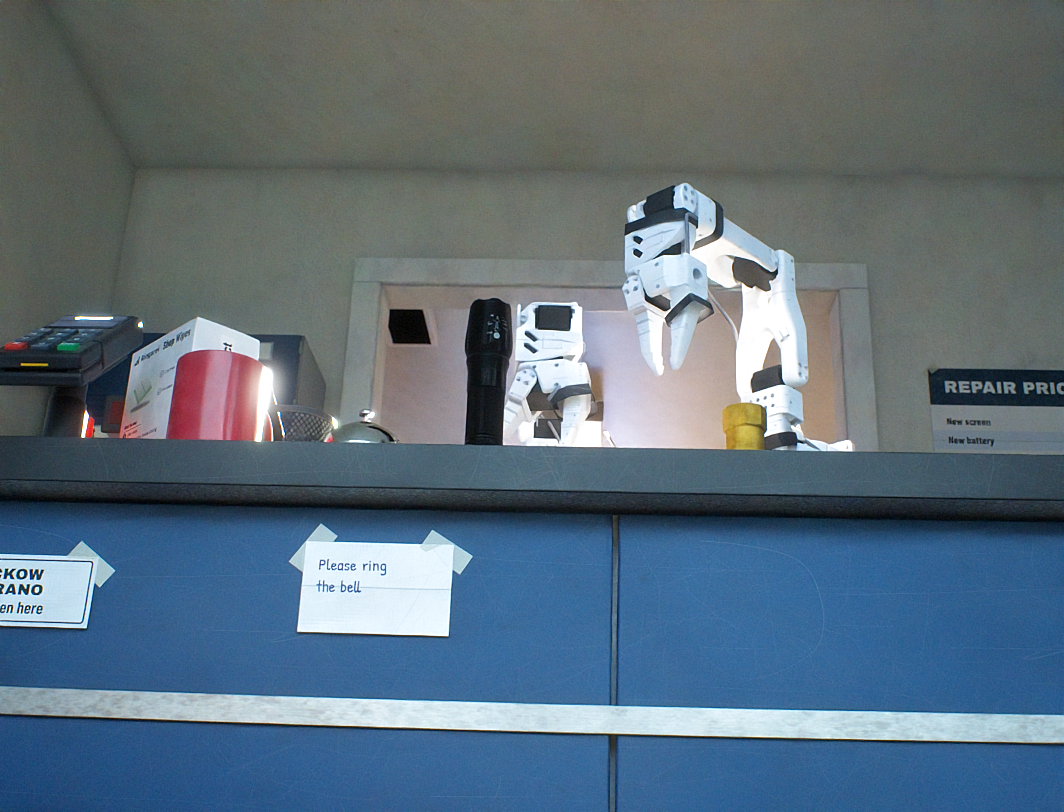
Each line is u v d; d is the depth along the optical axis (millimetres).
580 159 3454
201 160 3511
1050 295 3324
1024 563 1078
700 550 1091
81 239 3183
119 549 1106
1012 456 1071
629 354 4513
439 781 1026
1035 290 3330
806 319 4237
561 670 1056
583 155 3437
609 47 3036
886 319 3312
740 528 1097
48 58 2968
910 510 1091
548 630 1069
